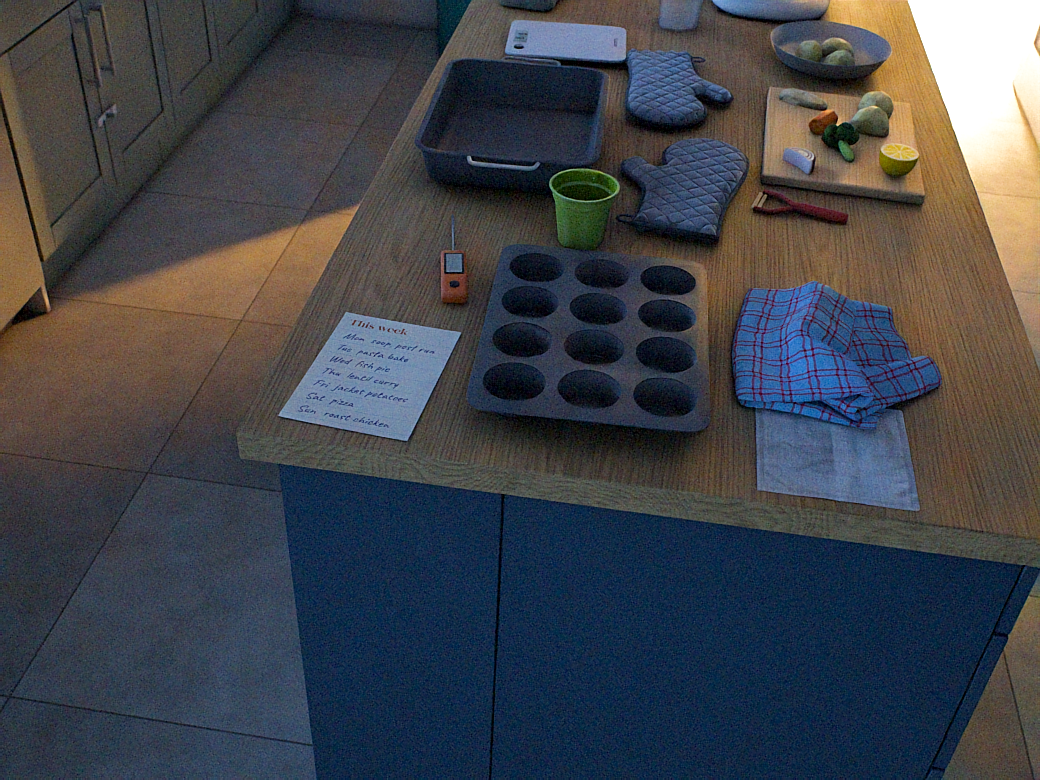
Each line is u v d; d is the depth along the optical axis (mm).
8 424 2580
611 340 1327
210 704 2008
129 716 1982
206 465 2499
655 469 1189
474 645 1414
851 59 2035
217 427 2602
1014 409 1296
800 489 1172
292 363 1308
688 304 1382
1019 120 4144
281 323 2938
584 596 1328
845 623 1289
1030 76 4179
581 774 1547
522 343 1345
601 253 1468
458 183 1651
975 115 4163
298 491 1294
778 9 2236
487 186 1649
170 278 3084
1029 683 2120
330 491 1286
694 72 1975
